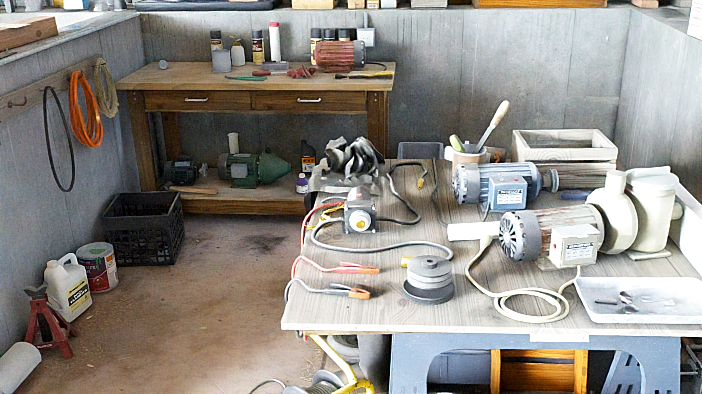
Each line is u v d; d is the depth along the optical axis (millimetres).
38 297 2761
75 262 3103
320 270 1814
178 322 3036
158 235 3825
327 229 2050
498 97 4008
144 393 2587
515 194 2058
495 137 4102
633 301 1633
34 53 2935
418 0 3855
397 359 1808
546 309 1616
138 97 3666
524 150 2255
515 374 2375
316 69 3818
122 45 3803
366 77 3597
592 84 3927
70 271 3041
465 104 4042
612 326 1544
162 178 4149
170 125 4184
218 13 3977
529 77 3946
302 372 2687
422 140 4153
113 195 3726
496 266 1816
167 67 3950
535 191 2112
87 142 3228
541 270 1791
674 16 3442
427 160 2603
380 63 3896
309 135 4210
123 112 3832
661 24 3275
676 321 1539
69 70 3192
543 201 2214
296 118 4176
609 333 1540
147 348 2857
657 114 3304
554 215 1779
